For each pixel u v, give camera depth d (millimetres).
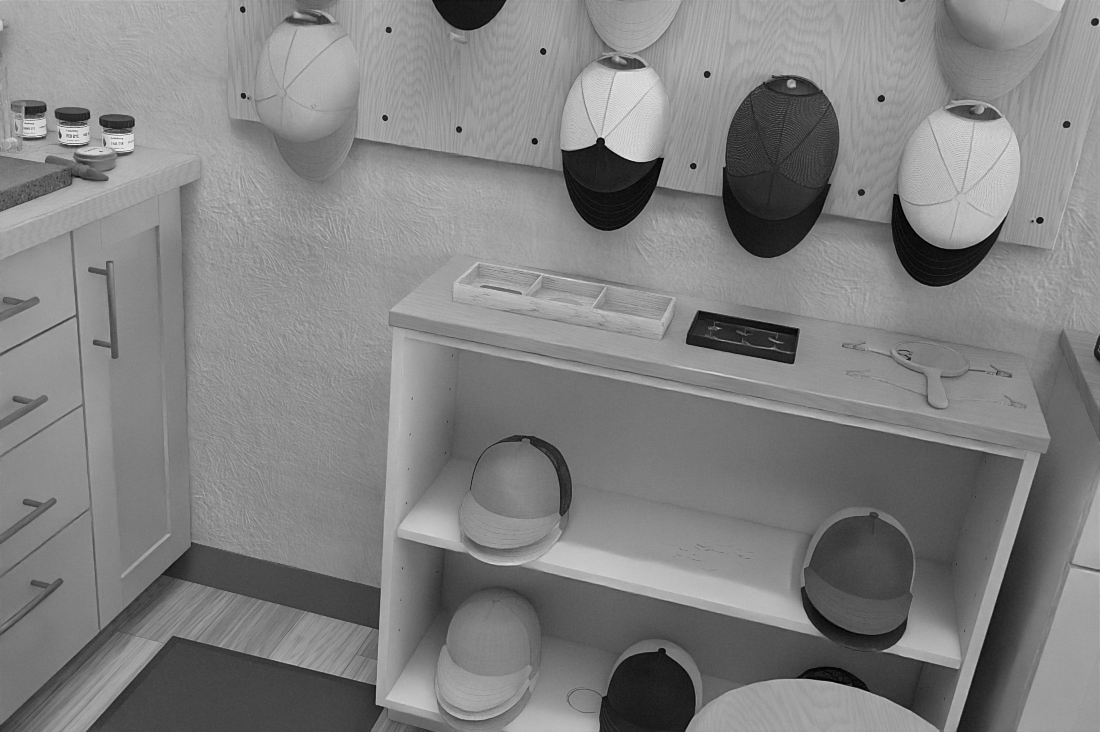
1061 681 1582
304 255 2059
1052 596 1566
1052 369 1784
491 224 1943
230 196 2055
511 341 1666
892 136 1704
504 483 1814
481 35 1810
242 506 2305
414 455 1887
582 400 1998
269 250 2074
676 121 1779
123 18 1982
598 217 1856
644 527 1944
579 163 1728
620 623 2147
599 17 1741
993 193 1602
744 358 1662
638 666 1914
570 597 2155
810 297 1845
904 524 1925
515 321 1709
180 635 2248
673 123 1782
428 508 1933
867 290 1816
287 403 2186
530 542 1793
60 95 2071
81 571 1992
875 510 1786
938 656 1695
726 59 1726
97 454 1971
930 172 1619
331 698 2110
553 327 1701
